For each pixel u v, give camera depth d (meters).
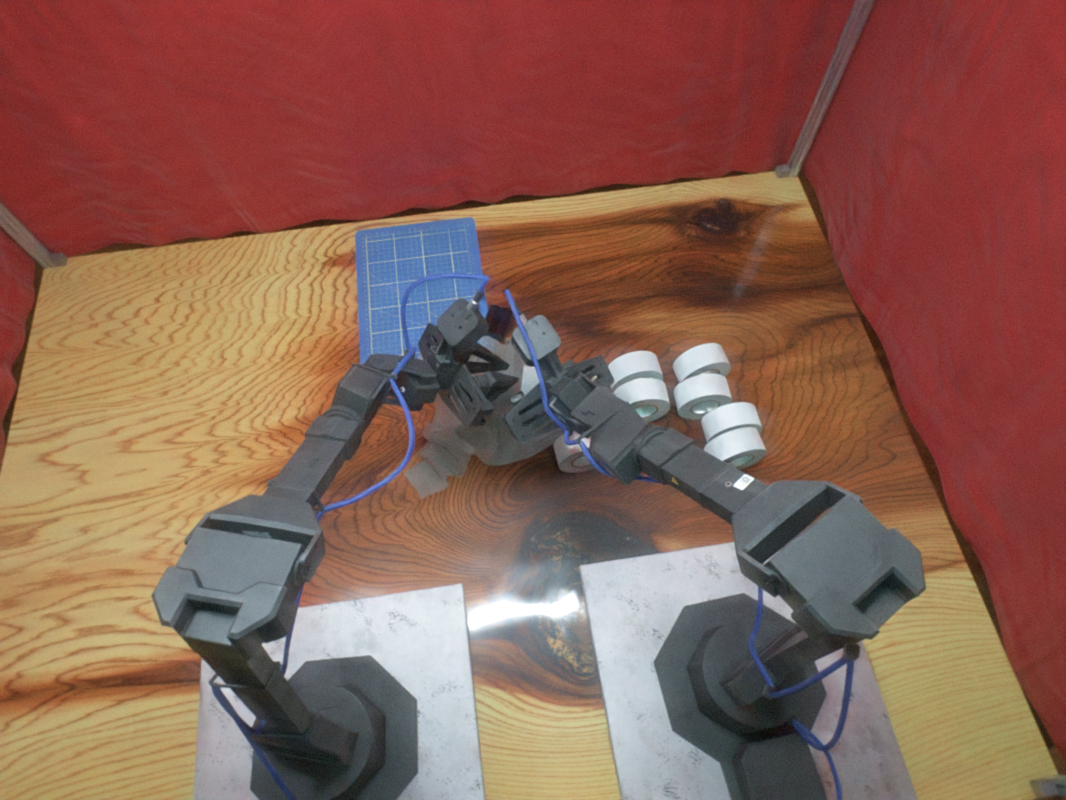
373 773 0.818
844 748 0.841
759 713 0.785
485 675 0.900
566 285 1.179
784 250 1.207
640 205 1.258
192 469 1.035
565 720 0.874
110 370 1.115
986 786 0.835
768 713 0.785
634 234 1.228
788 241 1.216
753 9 0.994
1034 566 0.853
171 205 1.164
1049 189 0.754
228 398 1.089
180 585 0.507
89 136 1.019
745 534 0.537
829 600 0.483
